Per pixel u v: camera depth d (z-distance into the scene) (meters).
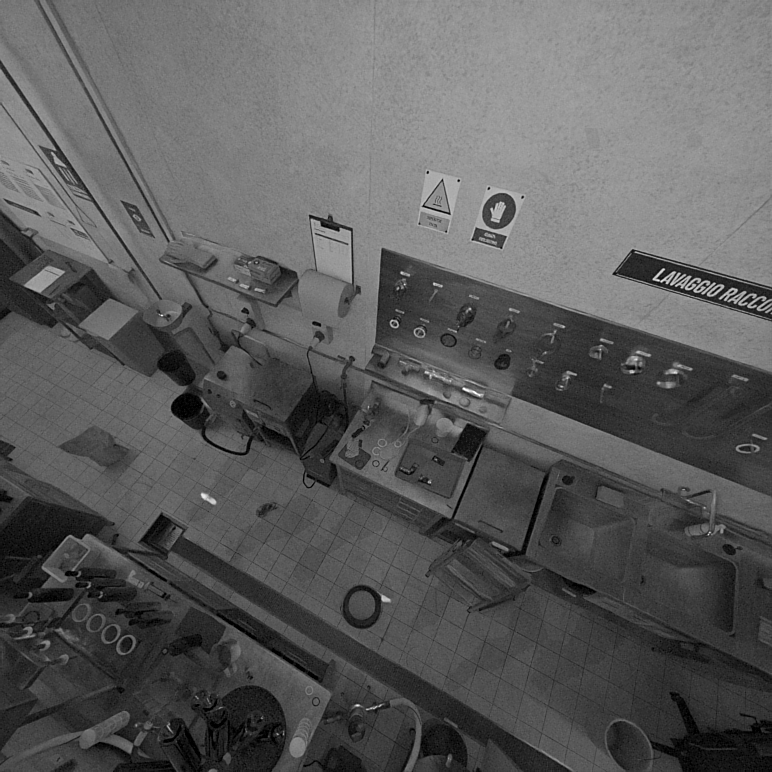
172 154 1.510
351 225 1.383
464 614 2.541
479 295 1.357
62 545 1.841
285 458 3.111
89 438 2.818
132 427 3.278
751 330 1.035
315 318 1.723
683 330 1.124
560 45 0.756
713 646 1.670
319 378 2.640
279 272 1.783
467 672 2.385
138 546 2.795
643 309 1.129
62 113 1.614
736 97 0.705
